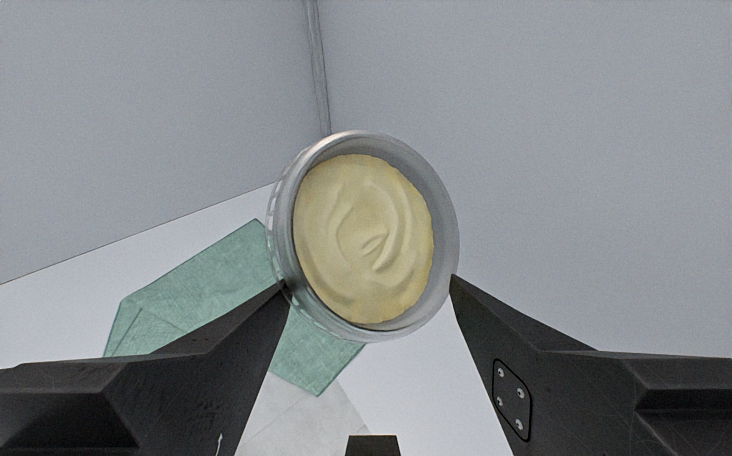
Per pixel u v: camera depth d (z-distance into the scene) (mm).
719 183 178
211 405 72
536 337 74
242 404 87
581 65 210
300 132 648
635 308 257
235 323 84
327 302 110
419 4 306
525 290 365
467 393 393
